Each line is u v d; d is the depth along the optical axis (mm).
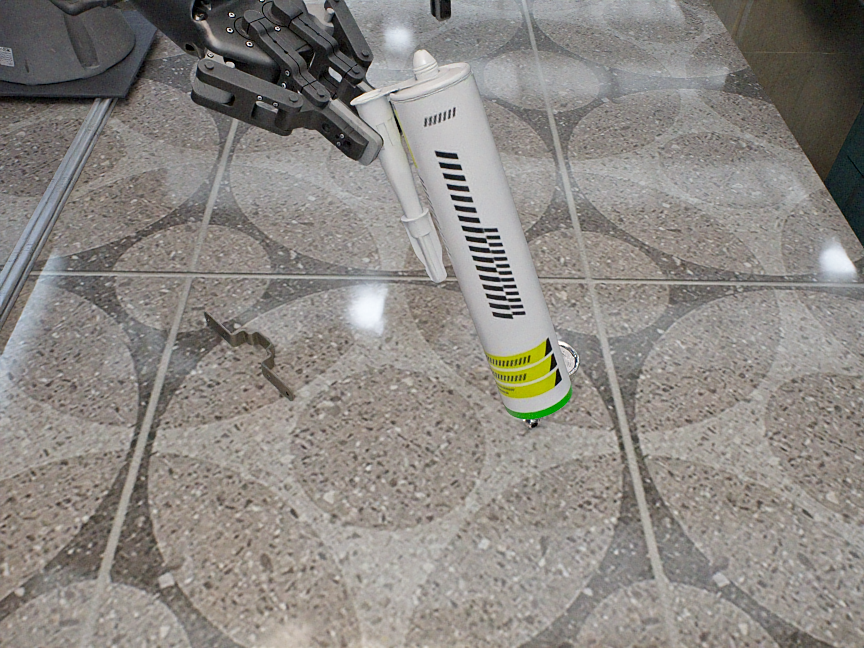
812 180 1090
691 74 1293
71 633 611
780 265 959
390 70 1261
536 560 671
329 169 1062
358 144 437
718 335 870
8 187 1008
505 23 1398
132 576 646
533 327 488
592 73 1281
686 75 1290
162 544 668
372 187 1037
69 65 1137
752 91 1261
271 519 689
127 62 1195
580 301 899
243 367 810
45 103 1153
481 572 661
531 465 739
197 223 971
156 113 1145
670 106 1217
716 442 766
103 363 806
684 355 846
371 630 623
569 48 1340
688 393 809
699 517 707
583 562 671
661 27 1413
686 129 1171
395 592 646
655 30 1404
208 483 712
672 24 1424
